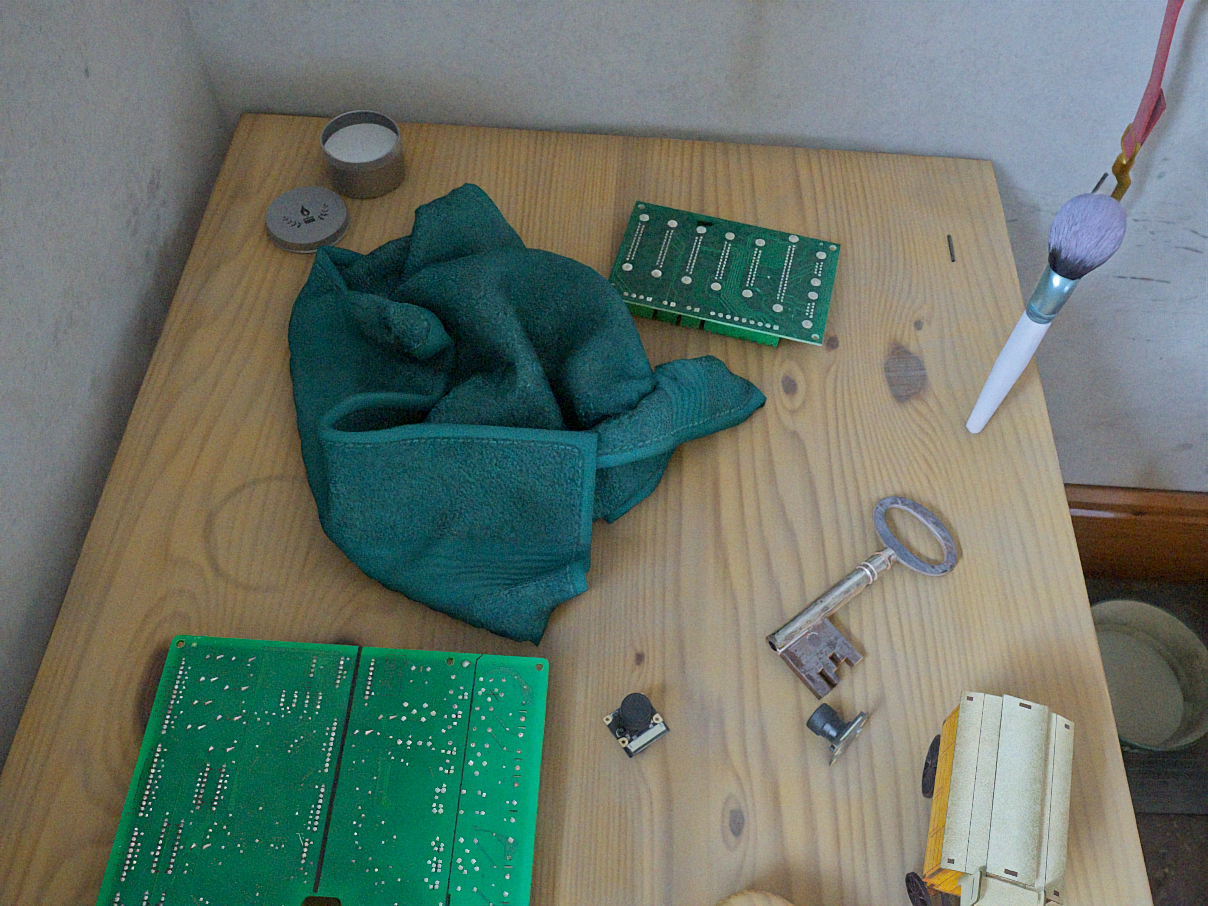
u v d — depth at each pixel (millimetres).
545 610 532
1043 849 440
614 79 756
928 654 561
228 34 741
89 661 542
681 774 521
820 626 557
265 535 586
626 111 779
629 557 586
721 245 700
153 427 623
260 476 607
